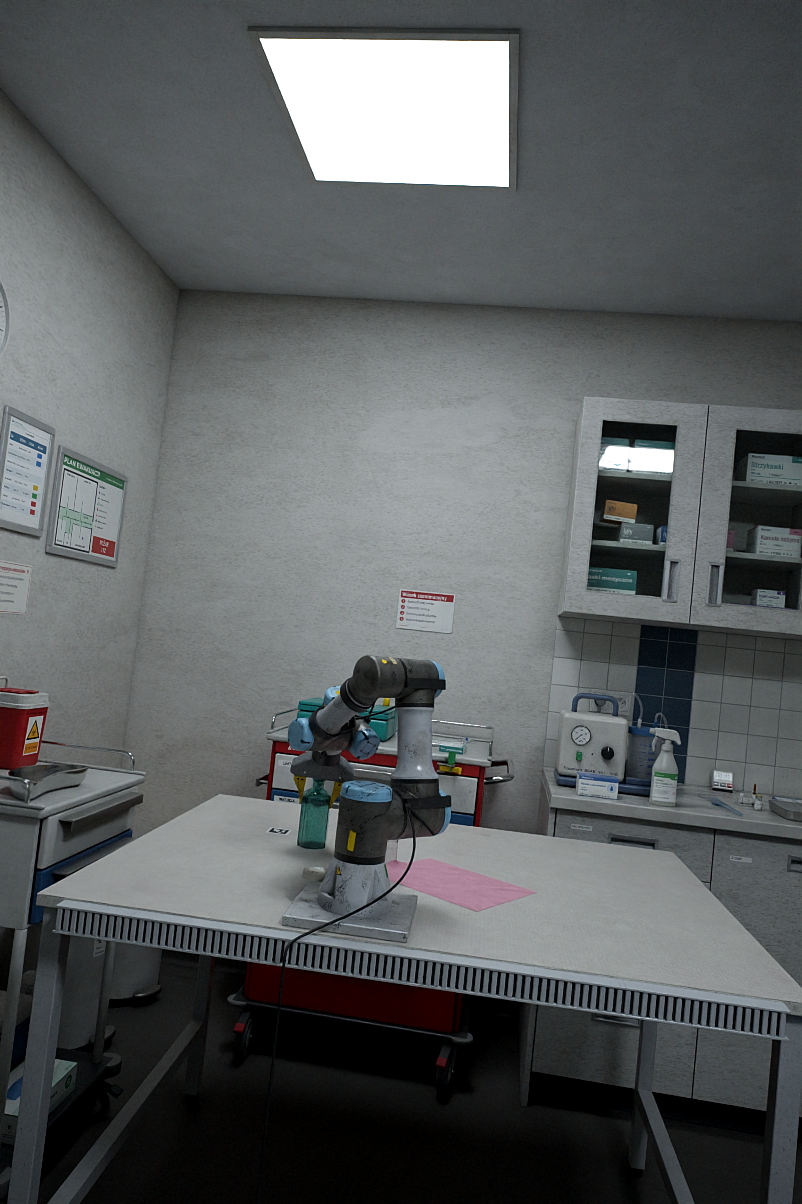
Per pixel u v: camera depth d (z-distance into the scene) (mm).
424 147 2161
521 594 3045
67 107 2170
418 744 1500
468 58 1819
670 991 1239
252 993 2498
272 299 3234
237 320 3247
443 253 2753
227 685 3160
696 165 2131
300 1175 1971
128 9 1795
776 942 2320
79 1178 1561
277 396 3207
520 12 1686
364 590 3118
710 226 2413
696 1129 2354
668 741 2419
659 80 1838
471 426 3107
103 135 2280
